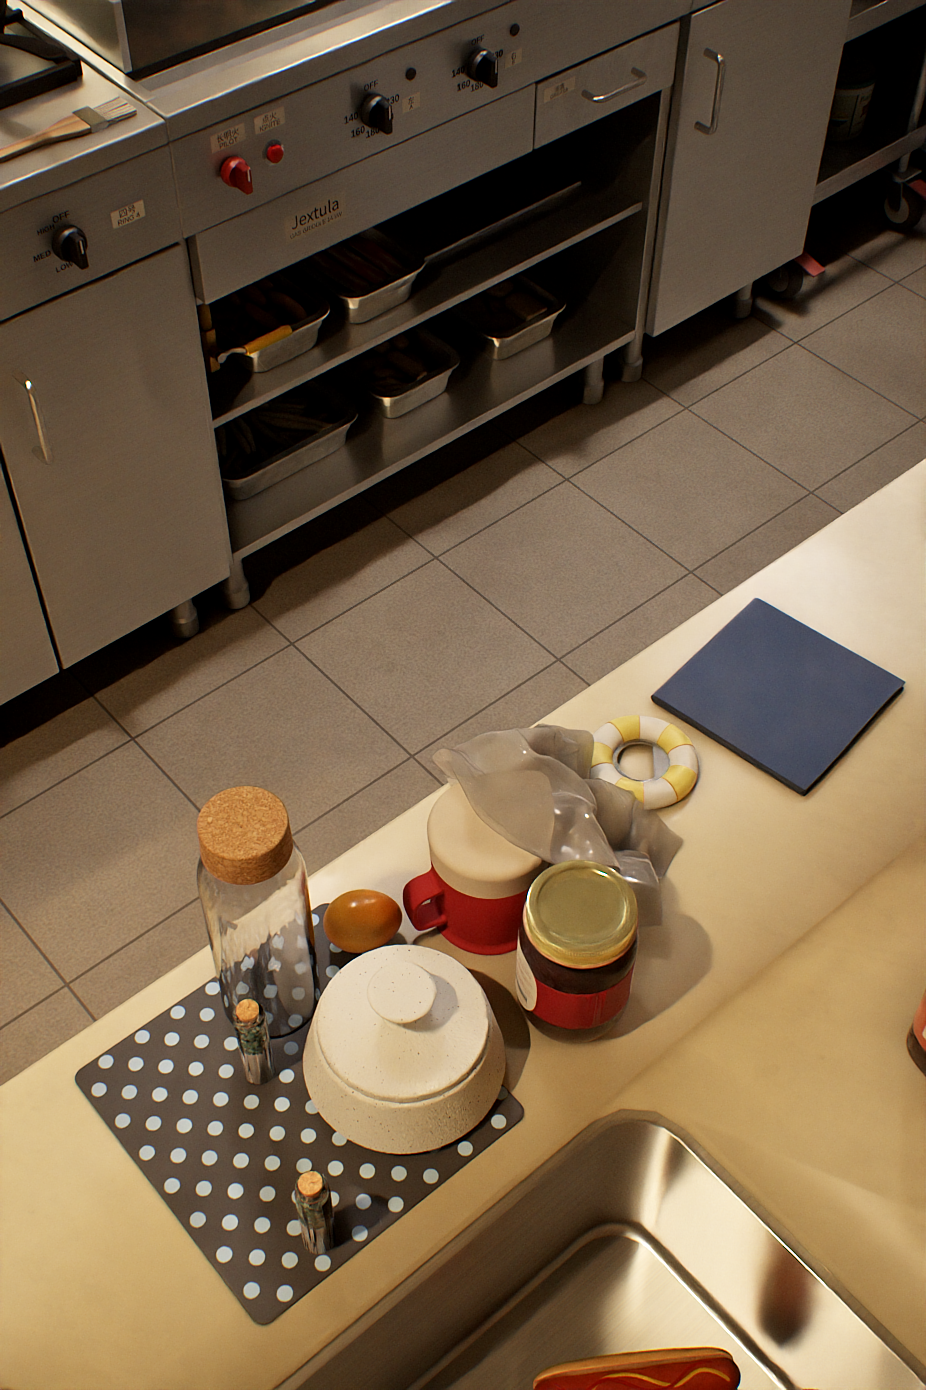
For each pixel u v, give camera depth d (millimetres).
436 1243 1014
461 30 2050
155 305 1983
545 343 2742
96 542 2162
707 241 2709
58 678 2468
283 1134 1059
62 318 1899
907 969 1143
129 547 2211
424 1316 1061
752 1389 1140
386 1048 1023
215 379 2290
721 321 3063
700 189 2606
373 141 2063
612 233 2686
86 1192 1035
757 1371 1148
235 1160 1048
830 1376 1076
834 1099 1077
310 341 2318
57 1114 1071
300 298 2334
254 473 2427
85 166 1794
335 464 2538
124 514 2166
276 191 2004
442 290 2430
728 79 2482
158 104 1845
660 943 1157
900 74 3131
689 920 1170
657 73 2360
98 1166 1047
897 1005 1124
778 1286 1068
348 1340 988
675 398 2911
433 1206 1029
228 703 2435
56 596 2173
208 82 1877
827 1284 1011
